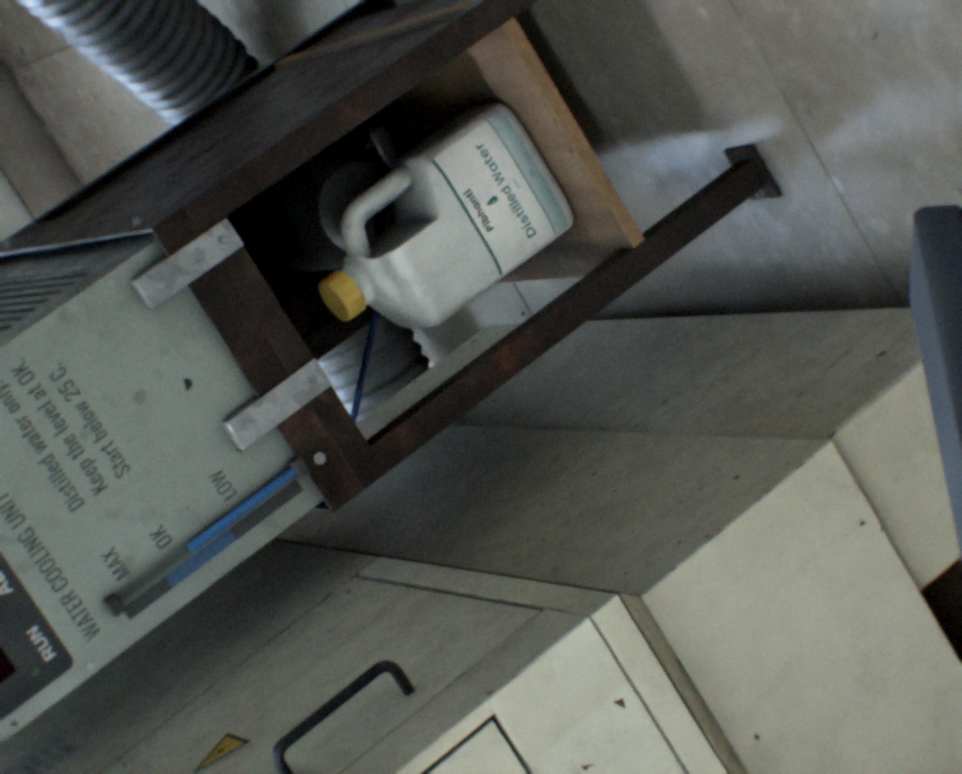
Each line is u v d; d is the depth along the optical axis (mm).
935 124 2340
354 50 2781
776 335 2609
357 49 2775
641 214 2895
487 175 2576
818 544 2213
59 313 2334
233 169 2406
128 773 2301
